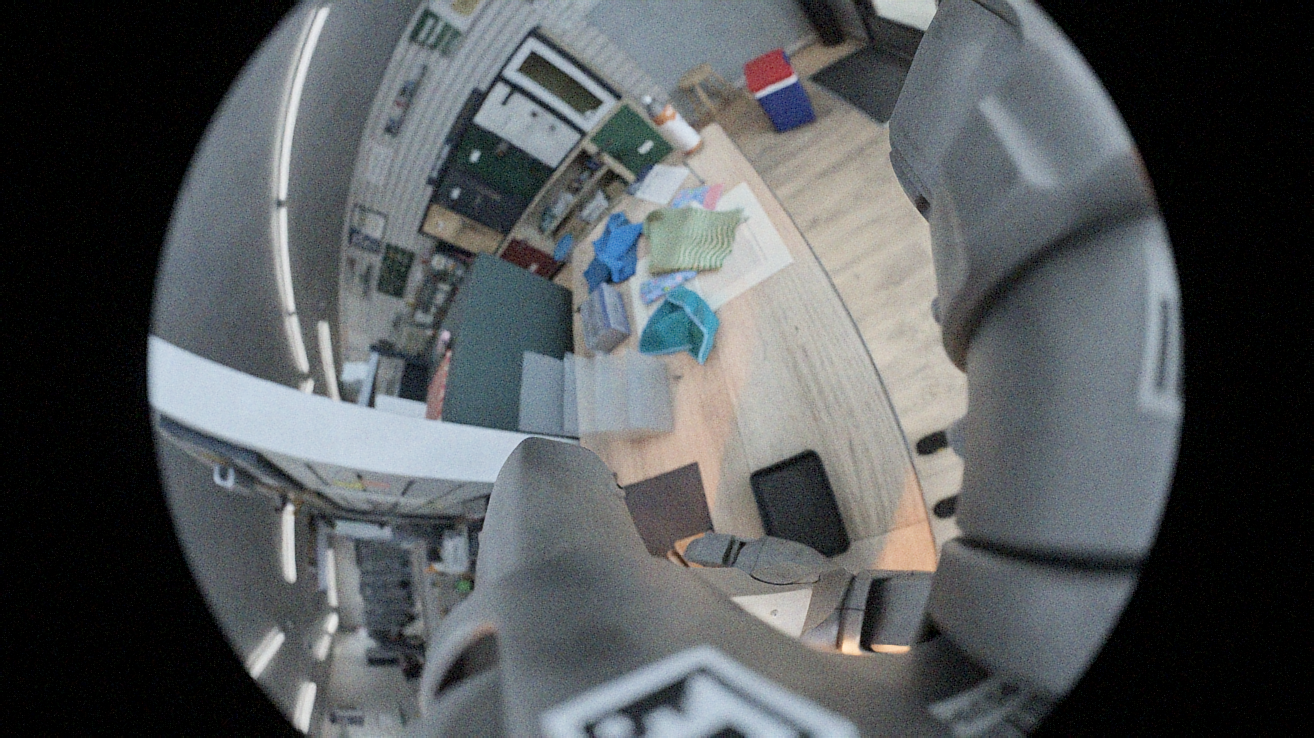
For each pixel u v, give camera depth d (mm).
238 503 628
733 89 1740
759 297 416
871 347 1069
